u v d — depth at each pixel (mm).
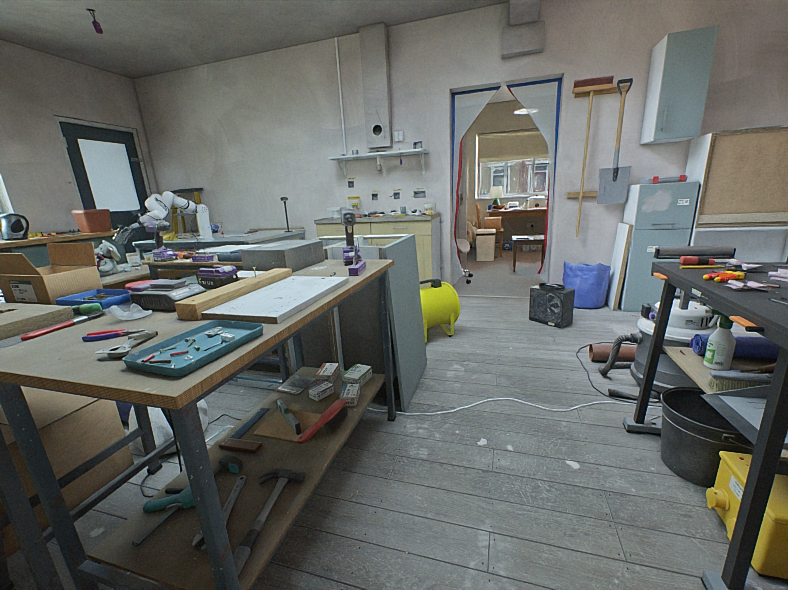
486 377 2184
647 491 1315
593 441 1588
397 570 1087
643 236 2960
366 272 1373
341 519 1271
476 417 1802
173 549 910
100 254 2176
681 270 1299
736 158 2657
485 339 2744
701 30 2535
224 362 654
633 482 1358
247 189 4338
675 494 1296
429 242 3373
